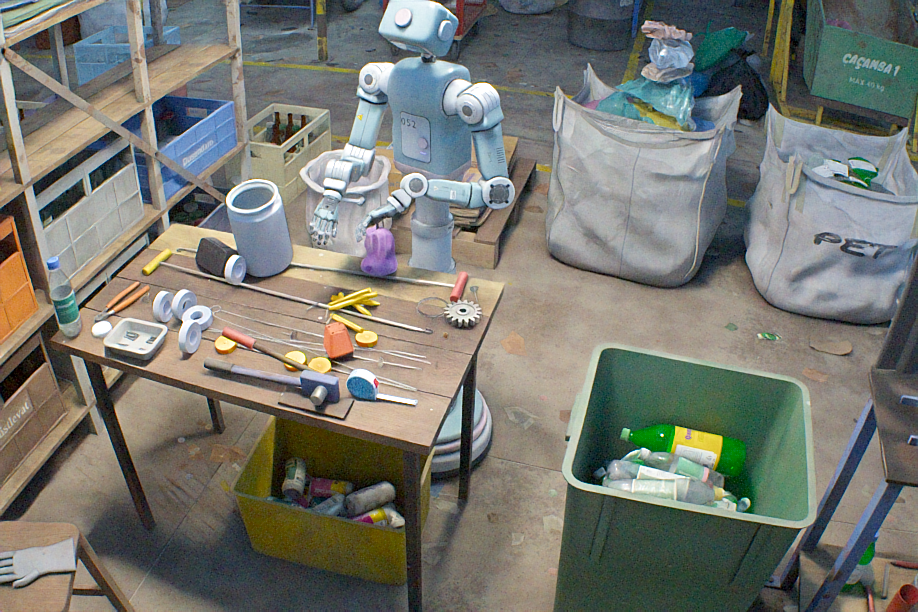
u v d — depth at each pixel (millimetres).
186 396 2707
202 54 2878
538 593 2084
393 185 3479
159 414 2622
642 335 3080
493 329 3091
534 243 3638
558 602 1852
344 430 1567
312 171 3168
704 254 3605
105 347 1726
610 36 6185
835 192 2893
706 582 1633
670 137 2996
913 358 2724
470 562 2173
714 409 1919
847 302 3054
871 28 5187
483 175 1877
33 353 2262
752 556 1524
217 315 1846
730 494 2041
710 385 1887
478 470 2476
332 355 1692
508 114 4960
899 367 2773
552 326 3117
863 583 1820
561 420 2672
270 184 1910
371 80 1928
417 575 1869
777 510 1713
